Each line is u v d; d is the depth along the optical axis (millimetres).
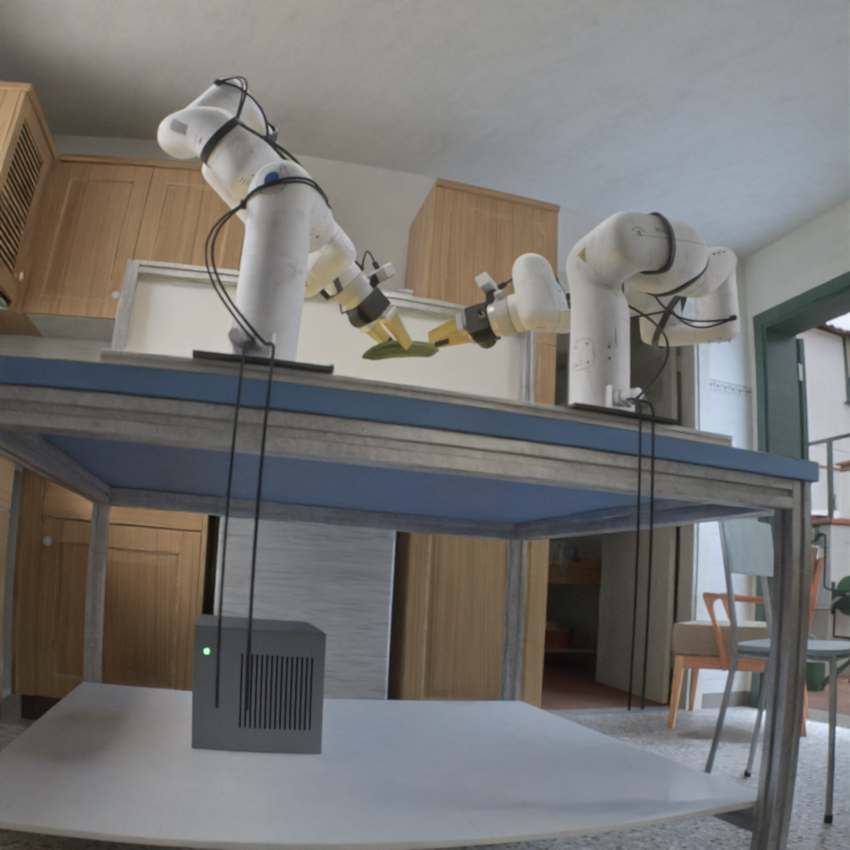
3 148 1943
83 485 1501
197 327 2053
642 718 3252
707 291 1189
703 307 1266
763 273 3740
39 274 2420
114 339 1926
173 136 991
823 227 3249
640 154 2989
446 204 2814
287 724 1352
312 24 2214
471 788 1204
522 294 1250
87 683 1774
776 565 1157
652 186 3255
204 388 826
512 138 2962
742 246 3752
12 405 759
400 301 2246
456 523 2213
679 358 3875
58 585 2139
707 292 1192
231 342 909
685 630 3030
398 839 921
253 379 847
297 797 1068
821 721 3051
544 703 3637
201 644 1312
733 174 3038
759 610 3591
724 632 2952
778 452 3660
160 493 1924
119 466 1446
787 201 3190
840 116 2427
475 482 1403
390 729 1669
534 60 2406
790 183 3022
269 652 1355
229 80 1034
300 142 3027
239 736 1318
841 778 2018
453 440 938
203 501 1964
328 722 1690
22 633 2073
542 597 2783
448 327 1393
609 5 2054
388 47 2362
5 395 747
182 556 2279
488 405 961
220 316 2079
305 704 1368
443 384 2303
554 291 1255
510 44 2321
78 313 2466
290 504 2048
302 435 883
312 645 1385
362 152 3121
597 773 1335
